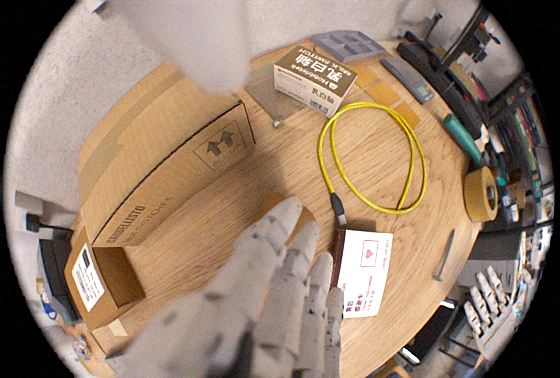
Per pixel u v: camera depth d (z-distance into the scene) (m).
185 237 0.183
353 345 0.150
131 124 0.118
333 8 0.212
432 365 0.564
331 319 0.067
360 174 0.200
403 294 0.164
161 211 0.163
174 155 0.116
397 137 0.213
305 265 0.071
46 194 0.092
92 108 0.120
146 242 0.180
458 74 0.242
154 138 0.113
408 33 0.324
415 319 0.152
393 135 0.213
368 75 0.239
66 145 0.107
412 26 0.346
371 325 0.156
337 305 0.074
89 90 0.097
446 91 0.285
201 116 0.117
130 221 0.129
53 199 0.115
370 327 0.156
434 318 0.529
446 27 0.303
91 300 0.098
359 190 0.195
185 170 0.142
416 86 0.224
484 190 0.141
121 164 0.109
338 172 0.200
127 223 0.127
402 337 0.146
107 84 0.117
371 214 0.189
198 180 0.172
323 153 0.205
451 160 0.207
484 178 0.145
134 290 0.149
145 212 0.140
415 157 0.206
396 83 0.241
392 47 0.367
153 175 0.113
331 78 0.174
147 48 0.125
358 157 0.205
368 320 0.159
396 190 0.195
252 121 0.215
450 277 0.162
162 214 0.169
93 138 0.119
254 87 0.229
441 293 0.157
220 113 0.118
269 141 0.209
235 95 0.125
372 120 0.218
